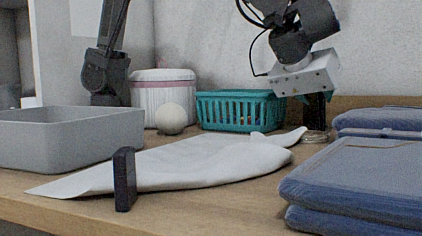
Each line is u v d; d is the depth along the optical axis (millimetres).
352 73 808
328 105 822
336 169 322
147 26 1025
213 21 958
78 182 443
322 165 337
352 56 804
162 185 391
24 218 388
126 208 345
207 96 791
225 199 375
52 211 364
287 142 608
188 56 1008
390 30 762
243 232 298
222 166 434
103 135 539
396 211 249
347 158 361
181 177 397
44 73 749
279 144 591
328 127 813
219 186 418
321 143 642
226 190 403
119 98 789
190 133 781
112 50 720
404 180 286
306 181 293
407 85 759
